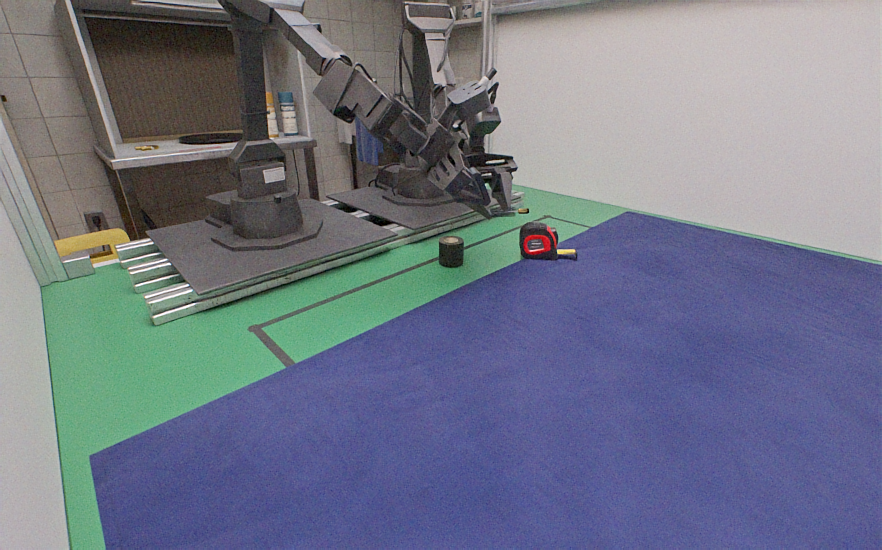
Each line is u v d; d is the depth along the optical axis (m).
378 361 0.538
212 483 0.376
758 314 0.642
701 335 0.590
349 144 2.625
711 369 0.521
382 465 0.392
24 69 1.630
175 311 0.629
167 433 0.429
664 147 1.059
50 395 0.472
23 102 1.654
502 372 0.517
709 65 0.943
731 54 0.908
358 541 0.328
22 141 1.685
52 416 0.442
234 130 2.042
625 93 1.091
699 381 0.500
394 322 0.624
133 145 1.706
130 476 0.383
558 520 0.343
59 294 0.710
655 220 1.068
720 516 0.346
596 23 1.094
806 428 0.433
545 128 1.291
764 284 0.735
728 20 0.896
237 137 1.795
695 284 0.736
